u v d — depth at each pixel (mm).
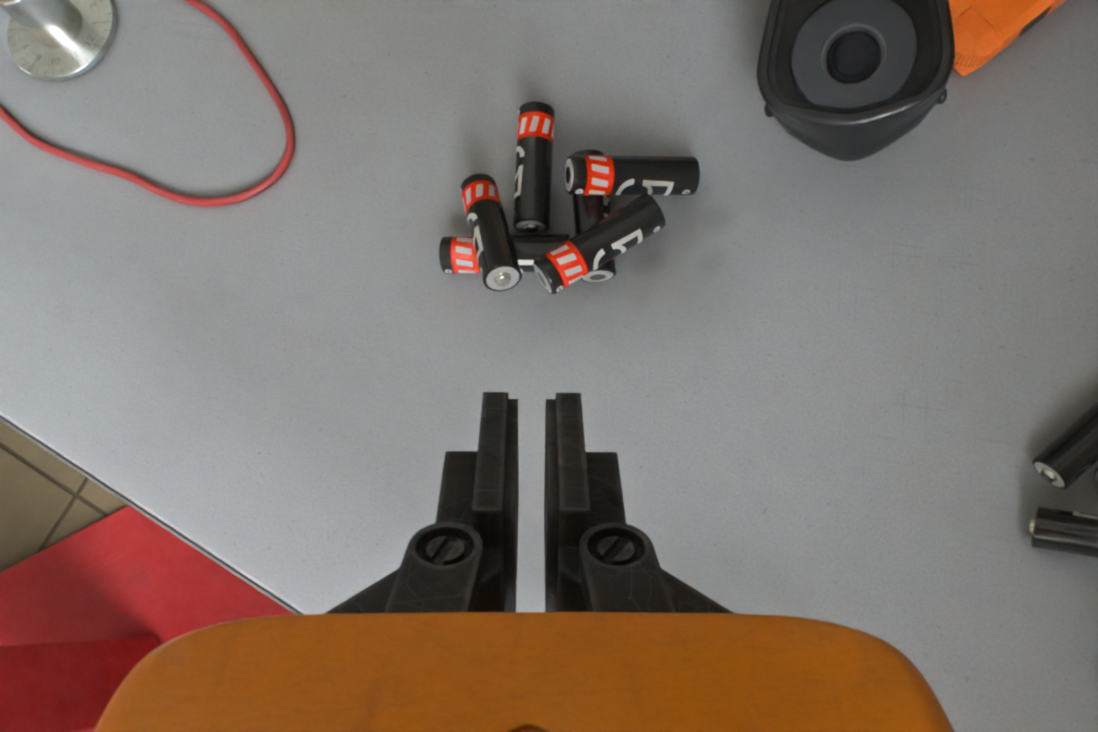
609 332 342
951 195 335
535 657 108
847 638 113
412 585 138
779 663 109
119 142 383
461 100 367
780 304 336
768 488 325
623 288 344
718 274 341
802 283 336
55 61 390
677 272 343
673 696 104
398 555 337
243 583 1142
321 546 342
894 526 317
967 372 323
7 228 383
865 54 291
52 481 1215
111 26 389
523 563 331
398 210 362
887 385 326
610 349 341
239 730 99
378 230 361
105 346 367
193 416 357
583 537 148
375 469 344
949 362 325
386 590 145
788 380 331
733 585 320
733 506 325
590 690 104
